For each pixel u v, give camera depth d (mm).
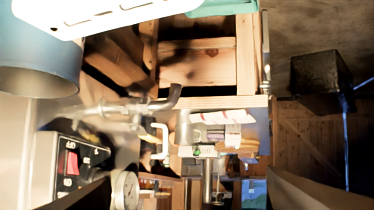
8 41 267
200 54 983
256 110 890
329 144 3753
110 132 625
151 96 795
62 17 125
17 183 396
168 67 998
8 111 424
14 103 424
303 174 3752
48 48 279
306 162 3774
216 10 825
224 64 959
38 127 423
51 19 127
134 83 703
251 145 1333
